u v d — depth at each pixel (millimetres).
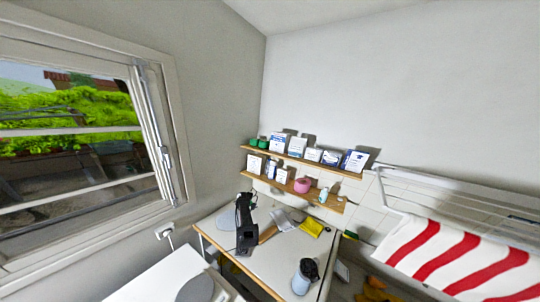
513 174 544
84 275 570
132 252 693
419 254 386
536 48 442
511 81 483
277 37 846
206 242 1119
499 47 475
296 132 982
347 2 556
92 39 383
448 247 346
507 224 587
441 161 639
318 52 758
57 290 521
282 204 1246
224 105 813
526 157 516
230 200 1211
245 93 908
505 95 498
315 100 846
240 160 1120
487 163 569
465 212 646
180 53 559
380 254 444
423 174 665
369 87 691
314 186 1037
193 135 727
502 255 299
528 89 471
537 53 444
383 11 584
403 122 666
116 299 579
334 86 770
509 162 540
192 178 805
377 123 720
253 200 1262
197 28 574
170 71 545
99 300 651
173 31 518
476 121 550
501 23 459
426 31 545
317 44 749
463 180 621
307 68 813
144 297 593
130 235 657
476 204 618
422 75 587
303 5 593
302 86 860
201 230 914
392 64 623
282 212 1090
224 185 1074
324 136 887
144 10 445
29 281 450
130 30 437
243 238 562
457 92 552
